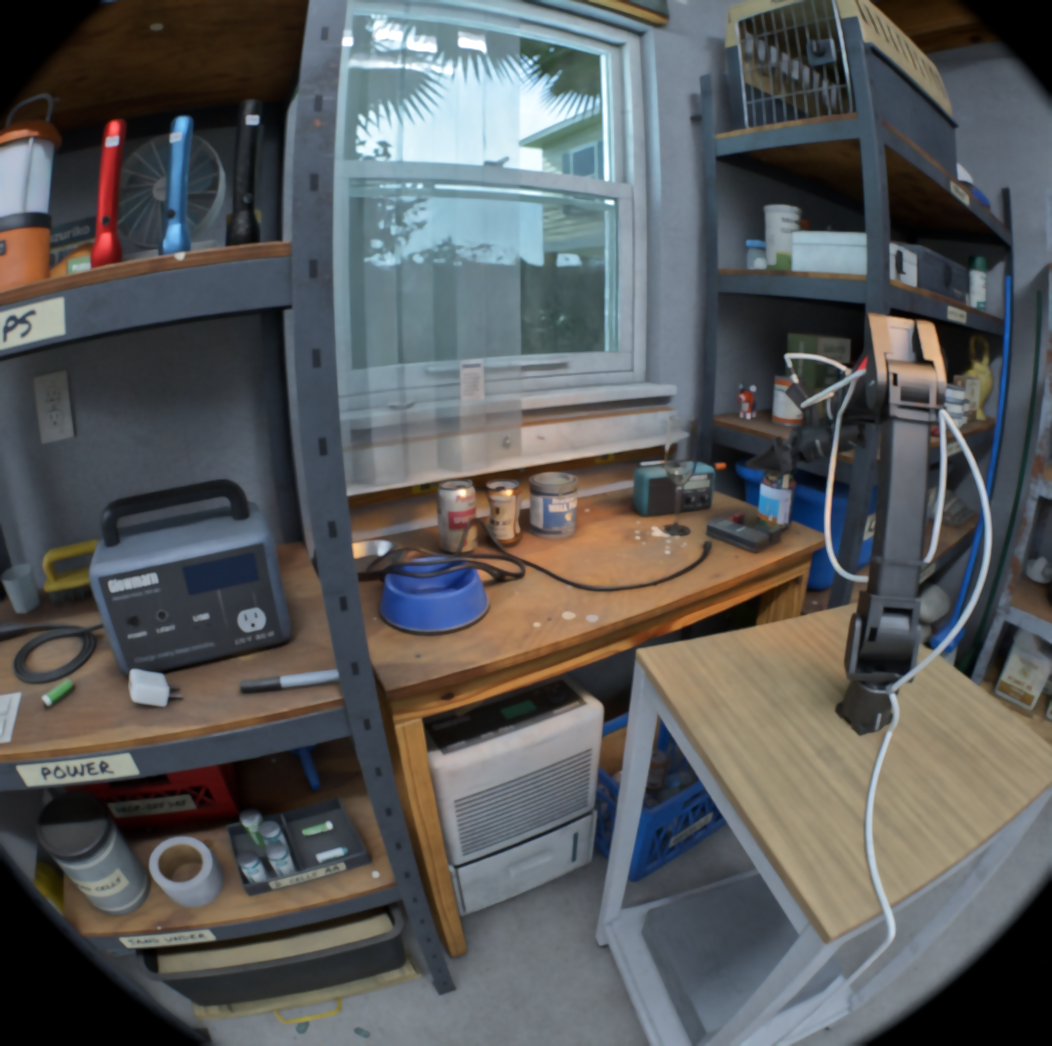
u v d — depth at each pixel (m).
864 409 0.730
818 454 0.852
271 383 0.849
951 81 1.298
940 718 0.506
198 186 0.575
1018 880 0.789
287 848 0.679
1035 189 1.183
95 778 0.420
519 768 0.927
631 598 0.842
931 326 0.527
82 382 0.719
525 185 1.071
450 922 0.866
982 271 1.354
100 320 0.351
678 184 1.192
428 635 0.745
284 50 0.527
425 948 0.740
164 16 0.349
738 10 0.964
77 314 0.338
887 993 0.655
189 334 0.800
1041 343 1.346
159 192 0.539
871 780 0.444
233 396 0.868
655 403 1.322
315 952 0.664
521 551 1.007
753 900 0.812
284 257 0.419
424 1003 0.789
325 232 0.427
